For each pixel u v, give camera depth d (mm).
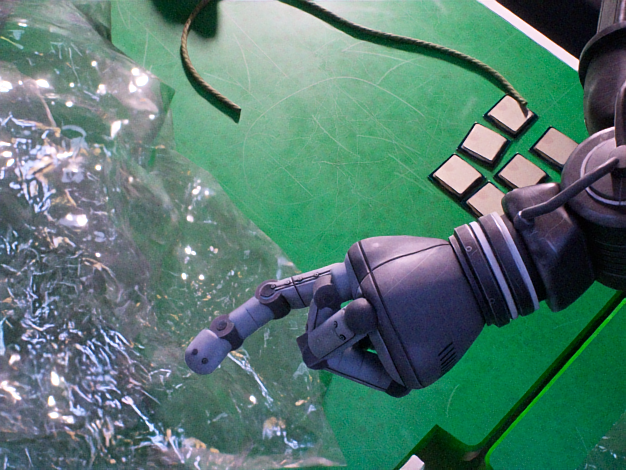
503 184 952
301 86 990
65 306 858
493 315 583
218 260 891
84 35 999
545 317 889
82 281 871
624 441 839
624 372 869
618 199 558
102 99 964
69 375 829
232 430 817
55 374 829
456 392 848
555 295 580
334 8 1041
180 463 801
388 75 1005
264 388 837
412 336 568
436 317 570
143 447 805
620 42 622
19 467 790
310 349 601
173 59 994
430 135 973
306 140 959
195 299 871
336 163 950
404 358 570
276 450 812
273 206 922
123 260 883
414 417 835
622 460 831
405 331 566
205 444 810
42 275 871
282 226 912
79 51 989
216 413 823
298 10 1036
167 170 931
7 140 934
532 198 585
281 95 983
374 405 837
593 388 860
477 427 835
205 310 867
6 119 945
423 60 1017
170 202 915
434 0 1057
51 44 991
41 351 837
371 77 1002
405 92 996
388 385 612
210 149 946
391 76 1004
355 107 983
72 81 971
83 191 914
